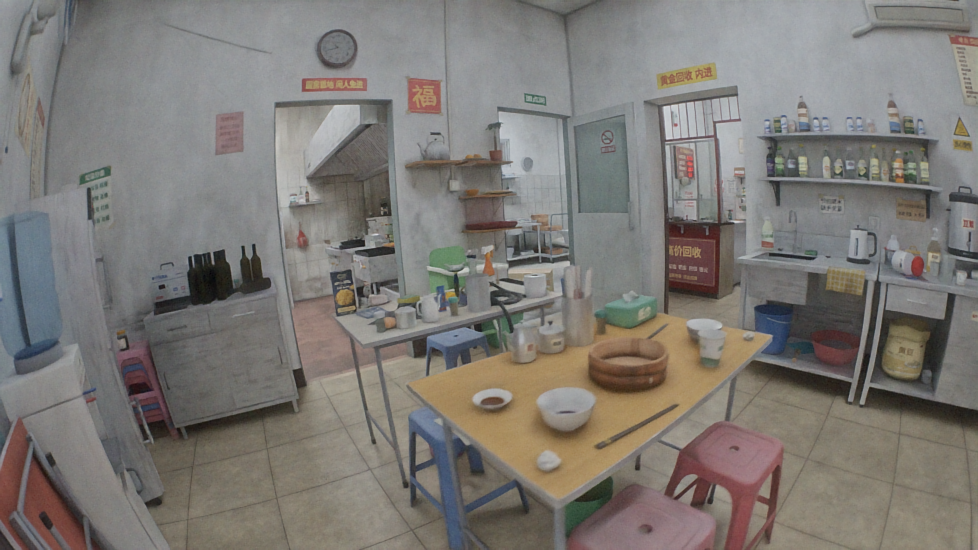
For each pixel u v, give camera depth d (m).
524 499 1.427
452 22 2.961
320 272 5.957
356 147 4.999
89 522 0.423
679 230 4.645
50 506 0.296
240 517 1.247
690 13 2.623
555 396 0.825
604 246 3.806
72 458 0.484
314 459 1.768
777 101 2.297
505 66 3.366
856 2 1.502
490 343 3.424
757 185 2.603
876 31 1.475
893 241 1.619
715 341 0.958
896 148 1.649
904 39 1.317
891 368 1.613
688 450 1.052
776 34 2.118
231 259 2.229
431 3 2.804
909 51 1.322
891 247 1.630
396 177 2.923
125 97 1.472
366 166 5.337
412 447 1.448
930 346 1.623
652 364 0.890
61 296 0.795
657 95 3.122
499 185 3.519
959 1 0.720
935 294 1.264
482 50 3.192
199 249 2.069
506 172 7.946
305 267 5.787
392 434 1.535
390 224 4.813
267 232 2.373
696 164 4.353
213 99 1.940
